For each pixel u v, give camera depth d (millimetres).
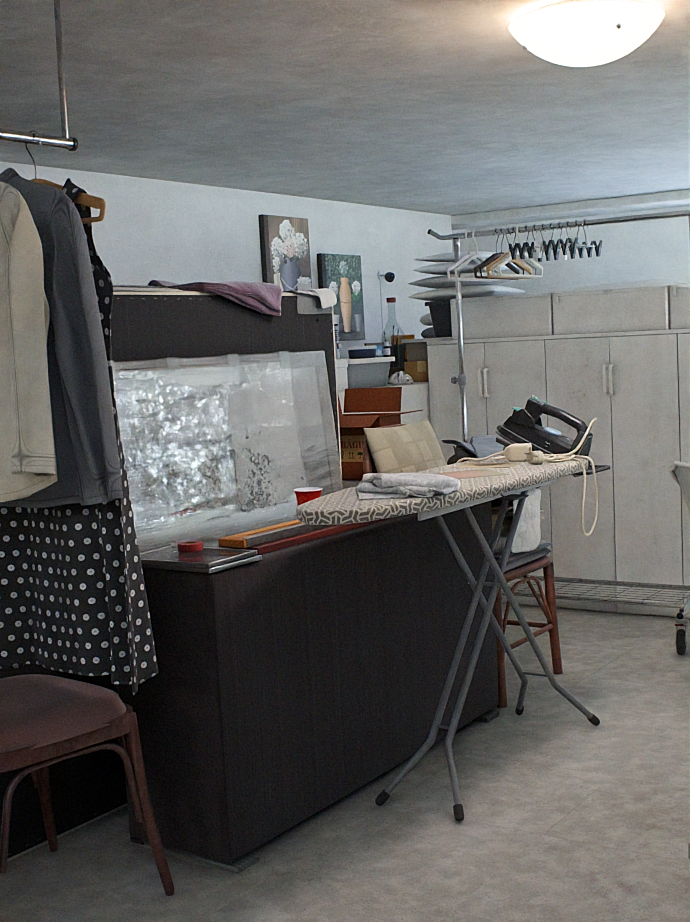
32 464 2282
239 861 2878
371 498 2887
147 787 2723
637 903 2589
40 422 2283
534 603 5534
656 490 5153
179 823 2915
